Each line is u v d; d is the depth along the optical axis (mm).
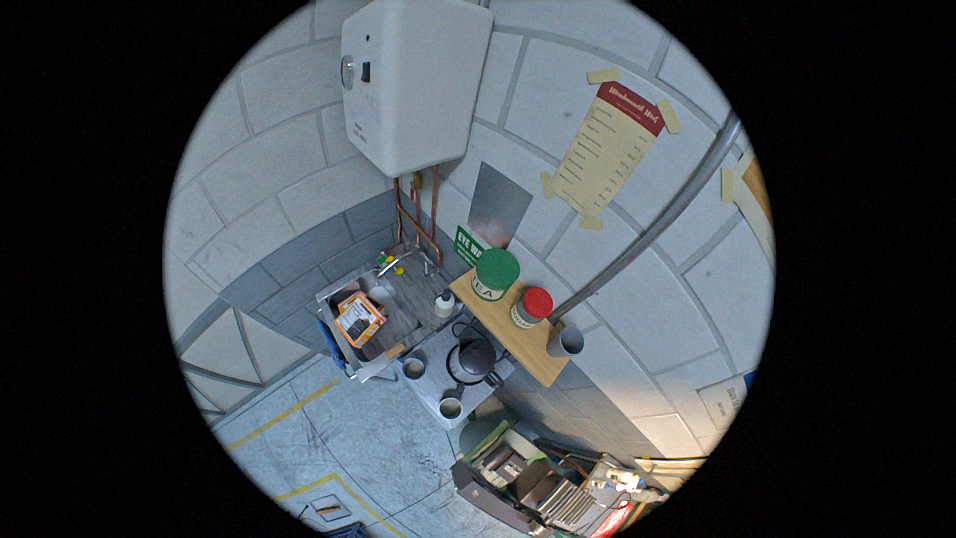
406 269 977
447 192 564
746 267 97
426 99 252
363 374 674
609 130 199
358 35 156
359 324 736
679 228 183
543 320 466
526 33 175
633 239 253
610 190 247
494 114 321
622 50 109
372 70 189
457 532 643
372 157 335
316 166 475
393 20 117
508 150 349
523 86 247
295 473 635
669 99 109
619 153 207
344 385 1253
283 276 619
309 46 189
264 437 707
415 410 1276
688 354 215
